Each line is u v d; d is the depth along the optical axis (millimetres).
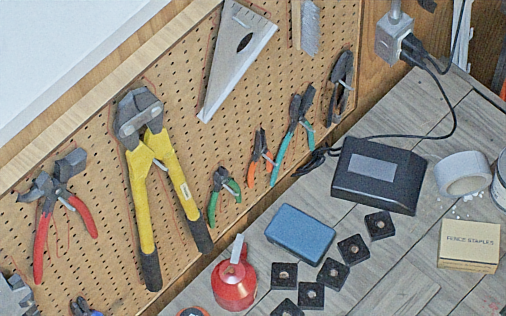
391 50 2169
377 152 2295
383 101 2409
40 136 1480
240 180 2065
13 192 1477
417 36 2375
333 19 1907
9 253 1575
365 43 2171
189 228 2028
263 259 2268
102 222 1738
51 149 1471
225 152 1926
